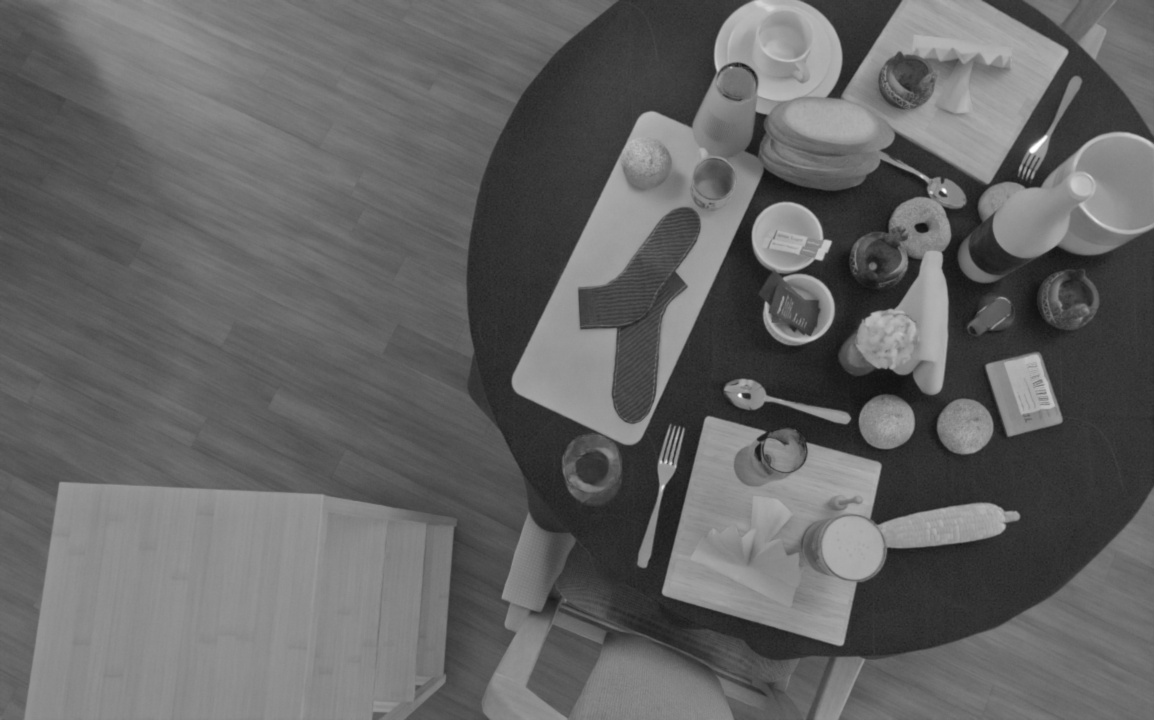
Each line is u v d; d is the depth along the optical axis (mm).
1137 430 1290
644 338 1313
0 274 2140
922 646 1241
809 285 1303
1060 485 1278
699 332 1322
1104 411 1296
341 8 2252
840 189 1353
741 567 1249
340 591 1347
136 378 2092
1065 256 1337
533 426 1300
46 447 2065
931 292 1094
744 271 1338
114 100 2215
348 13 2250
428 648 1935
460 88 2211
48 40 2245
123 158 2188
